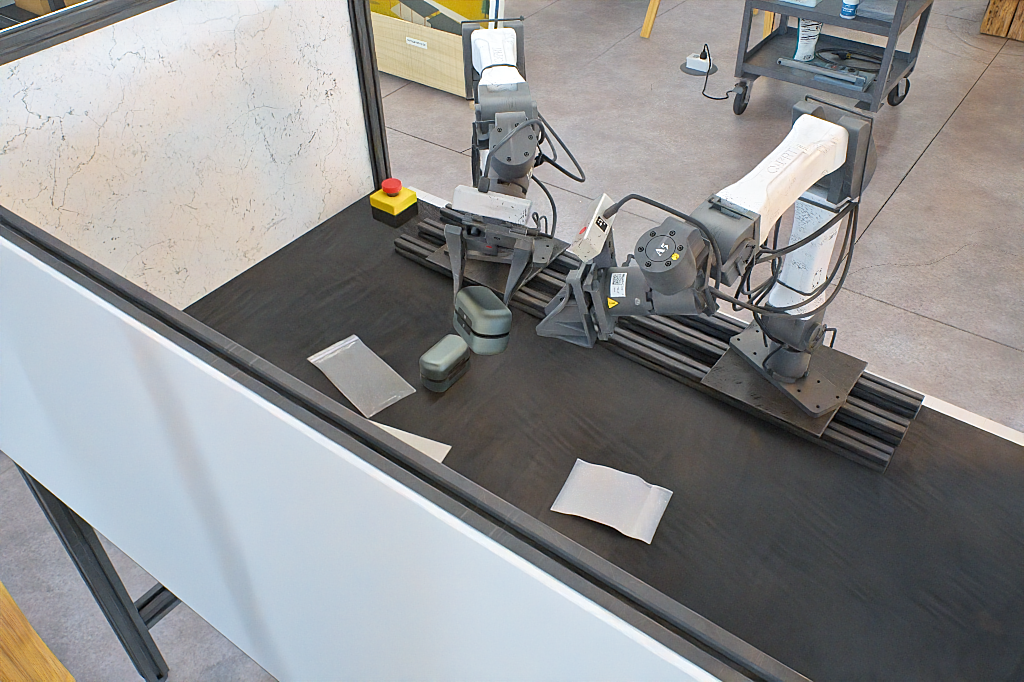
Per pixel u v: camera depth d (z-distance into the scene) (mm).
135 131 1403
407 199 1791
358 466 593
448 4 3777
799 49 3664
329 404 638
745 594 1144
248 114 1568
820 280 1251
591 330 1045
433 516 563
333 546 703
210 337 697
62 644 1975
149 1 1310
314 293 1645
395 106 3929
